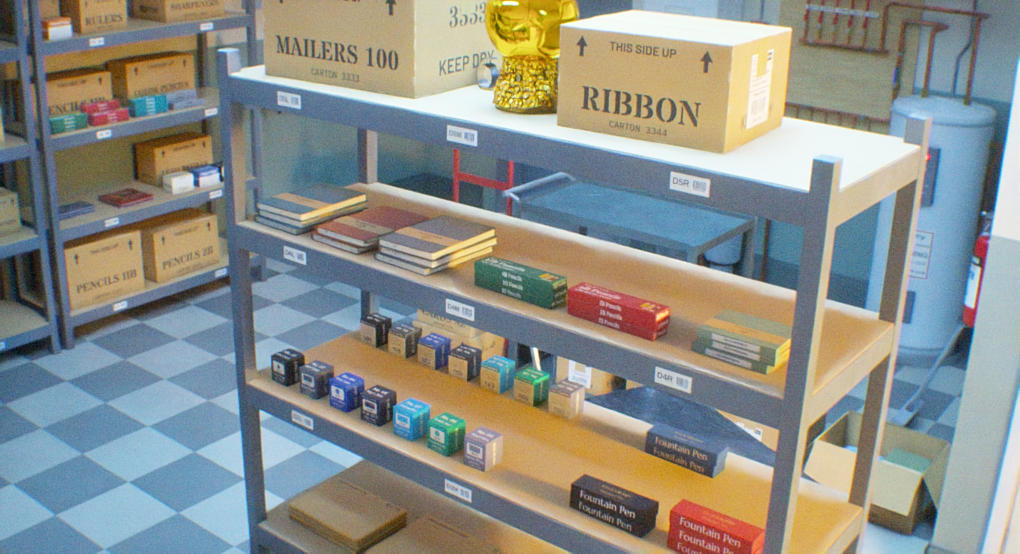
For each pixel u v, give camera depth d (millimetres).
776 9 5617
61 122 4789
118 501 3861
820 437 3945
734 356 1846
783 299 2136
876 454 2142
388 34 2149
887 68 5320
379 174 7122
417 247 2215
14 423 4364
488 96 2200
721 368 1835
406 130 2093
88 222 4976
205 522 3762
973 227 4924
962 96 5140
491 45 2325
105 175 5508
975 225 4932
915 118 1906
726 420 3208
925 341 5067
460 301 2122
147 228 5407
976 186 4838
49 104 4940
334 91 2218
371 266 2257
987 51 5008
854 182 1679
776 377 1806
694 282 2212
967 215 4871
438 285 2163
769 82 1918
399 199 2699
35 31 4533
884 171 1775
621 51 1856
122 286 5247
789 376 1719
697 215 4251
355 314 5533
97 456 4149
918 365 5079
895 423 4343
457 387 2645
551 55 2017
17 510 3773
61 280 4927
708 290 2172
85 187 5431
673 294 2147
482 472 2279
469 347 2703
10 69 4955
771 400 1751
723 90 1775
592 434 2442
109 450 4195
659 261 2323
